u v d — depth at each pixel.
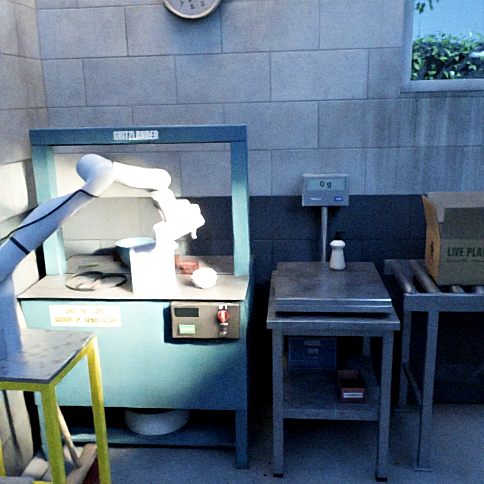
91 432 2.634
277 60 2.563
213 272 2.336
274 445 2.354
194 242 2.827
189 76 2.618
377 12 2.472
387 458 2.499
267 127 2.645
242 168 2.355
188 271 2.524
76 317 2.319
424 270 2.516
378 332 2.190
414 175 2.640
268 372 2.978
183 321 2.241
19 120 2.442
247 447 2.424
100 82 2.663
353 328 2.164
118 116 2.697
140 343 2.324
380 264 2.768
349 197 2.696
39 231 1.681
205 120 2.664
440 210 2.504
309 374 2.657
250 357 2.533
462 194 2.488
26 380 1.592
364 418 2.345
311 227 2.751
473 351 2.841
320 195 2.616
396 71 2.528
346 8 2.479
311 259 2.794
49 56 2.653
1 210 2.289
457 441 2.607
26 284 2.504
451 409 2.870
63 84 2.682
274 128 2.644
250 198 2.742
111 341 2.334
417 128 2.584
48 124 2.734
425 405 2.332
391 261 2.663
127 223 2.834
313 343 2.668
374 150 2.627
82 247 2.891
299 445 2.608
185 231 2.172
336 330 2.204
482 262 2.254
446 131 2.575
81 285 2.415
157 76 2.631
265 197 2.734
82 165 1.726
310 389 2.521
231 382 2.332
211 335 2.246
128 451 2.598
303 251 2.787
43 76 2.683
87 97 2.687
